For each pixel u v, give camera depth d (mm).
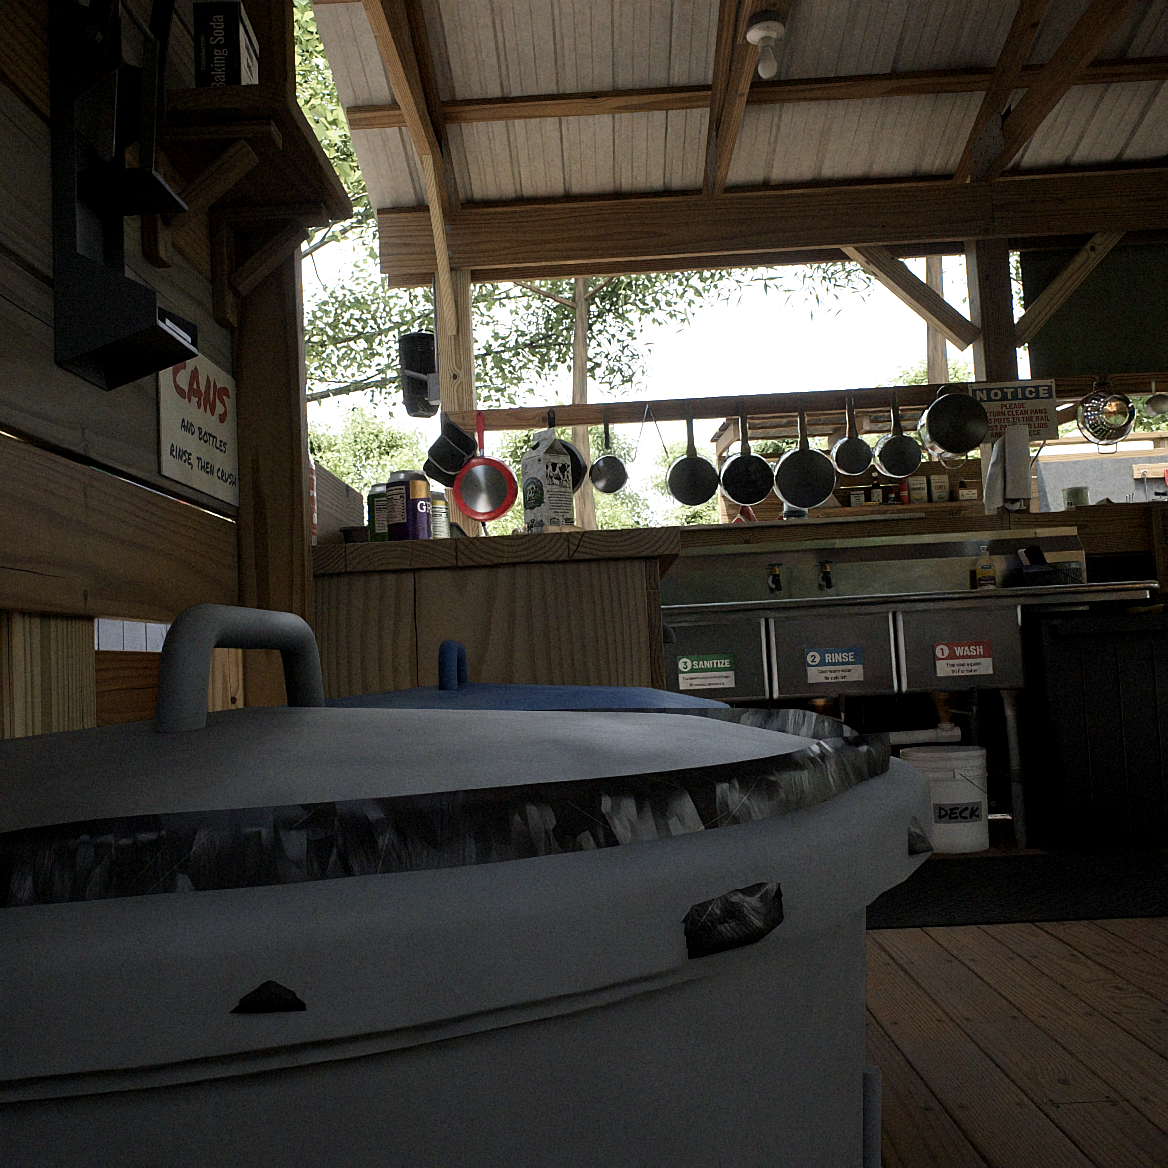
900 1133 1644
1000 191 4572
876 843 306
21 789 288
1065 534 4464
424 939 215
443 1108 239
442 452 4454
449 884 227
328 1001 207
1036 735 3924
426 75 4160
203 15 1187
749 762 294
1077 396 4505
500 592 1467
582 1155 255
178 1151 220
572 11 4133
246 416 1428
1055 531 4466
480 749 337
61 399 967
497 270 4782
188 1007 200
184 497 1256
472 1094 242
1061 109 4681
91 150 982
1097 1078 1810
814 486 4496
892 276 4623
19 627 924
